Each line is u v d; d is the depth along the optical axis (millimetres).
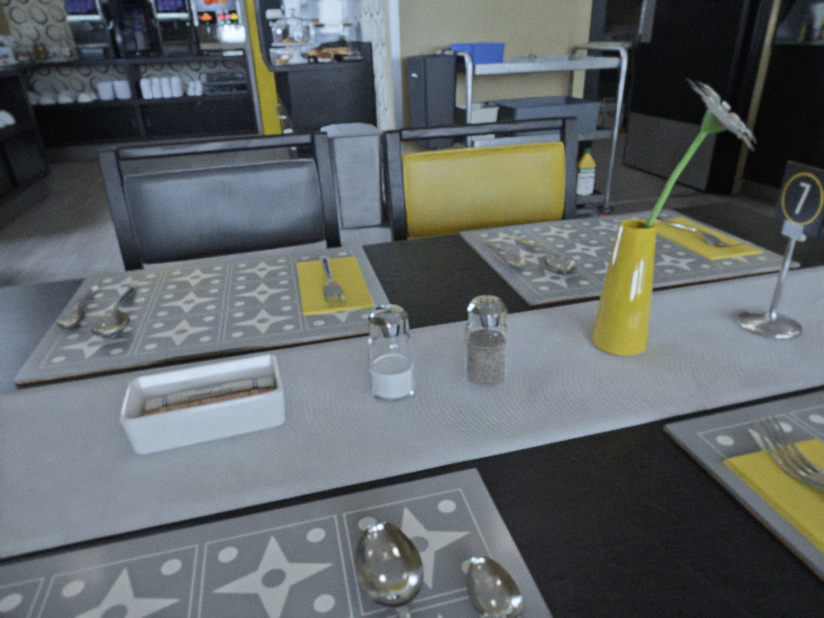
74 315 645
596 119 2782
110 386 527
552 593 322
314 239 1221
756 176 3625
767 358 535
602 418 461
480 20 2899
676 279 698
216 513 384
